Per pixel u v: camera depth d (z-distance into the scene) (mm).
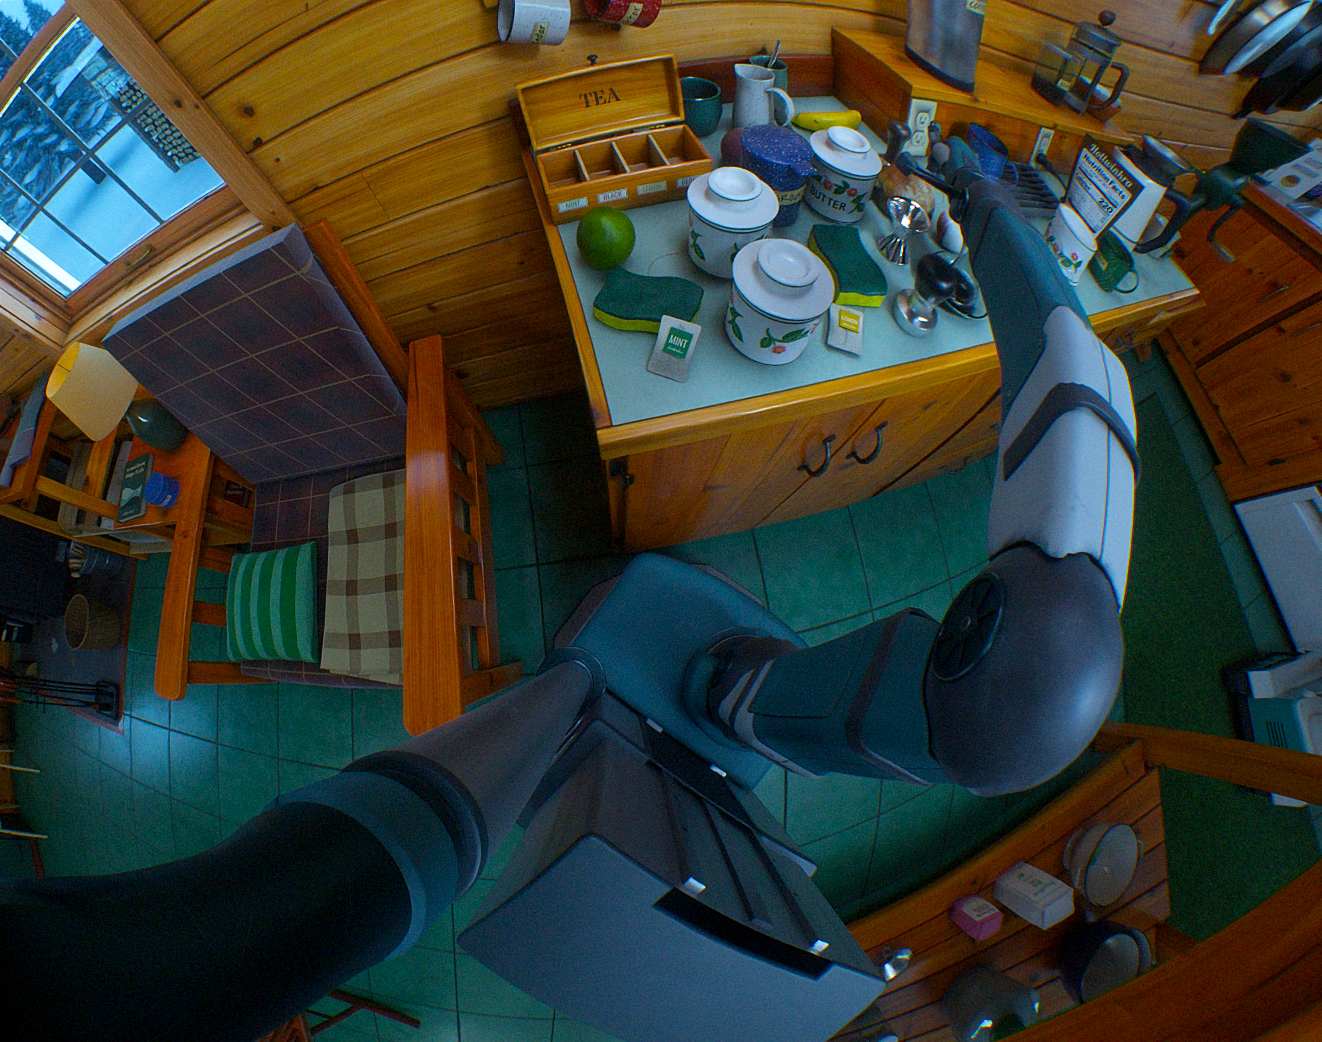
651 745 339
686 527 874
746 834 223
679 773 292
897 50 306
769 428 446
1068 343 53
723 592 473
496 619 1041
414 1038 602
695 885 116
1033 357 79
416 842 74
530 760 157
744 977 68
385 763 109
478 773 116
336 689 1320
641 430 417
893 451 558
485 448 1319
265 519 1164
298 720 1316
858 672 150
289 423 965
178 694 821
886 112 374
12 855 1155
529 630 1196
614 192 514
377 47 528
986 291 138
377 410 931
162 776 1387
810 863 181
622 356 457
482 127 663
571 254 540
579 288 514
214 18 444
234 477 1222
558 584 1221
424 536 779
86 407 928
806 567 966
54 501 2278
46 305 1006
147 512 1176
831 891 493
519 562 1290
